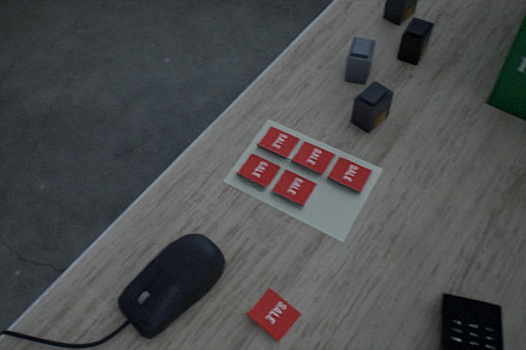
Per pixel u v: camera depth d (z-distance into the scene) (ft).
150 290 1.728
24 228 5.633
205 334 1.719
